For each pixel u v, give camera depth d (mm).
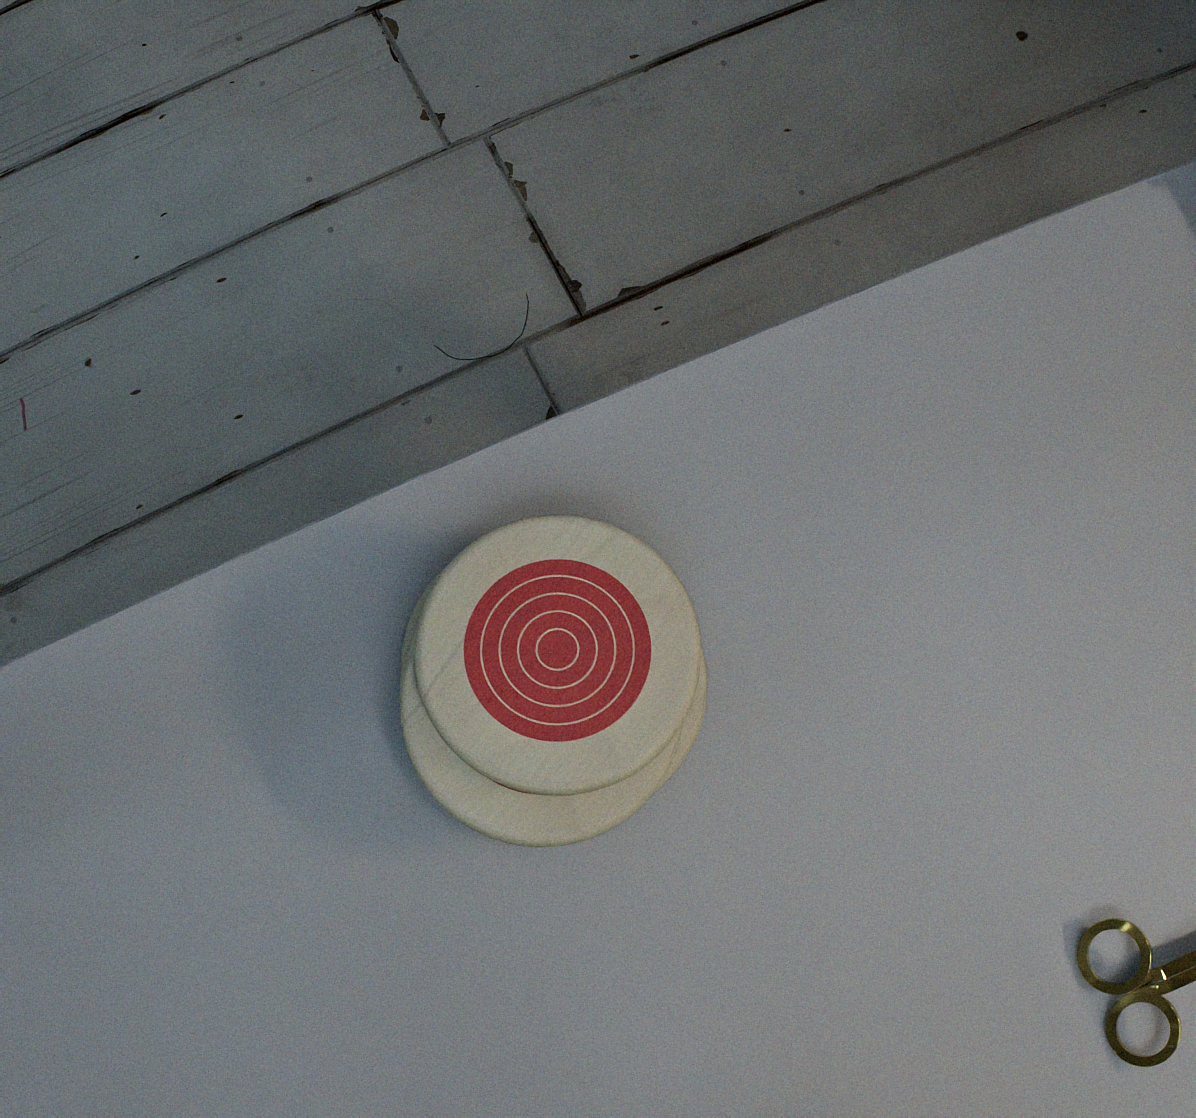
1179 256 666
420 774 583
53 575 1393
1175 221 669
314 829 627
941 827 626
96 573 1393
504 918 621
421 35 1480
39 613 1387
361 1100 609
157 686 636
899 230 1443
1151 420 653
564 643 580
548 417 1413
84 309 1435
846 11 1484
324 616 641
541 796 580
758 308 1431
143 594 1389
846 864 623
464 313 1431
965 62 1474
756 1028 613
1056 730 632
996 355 658
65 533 1400
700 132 1461
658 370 1421
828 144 1459
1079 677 635
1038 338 659
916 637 638
